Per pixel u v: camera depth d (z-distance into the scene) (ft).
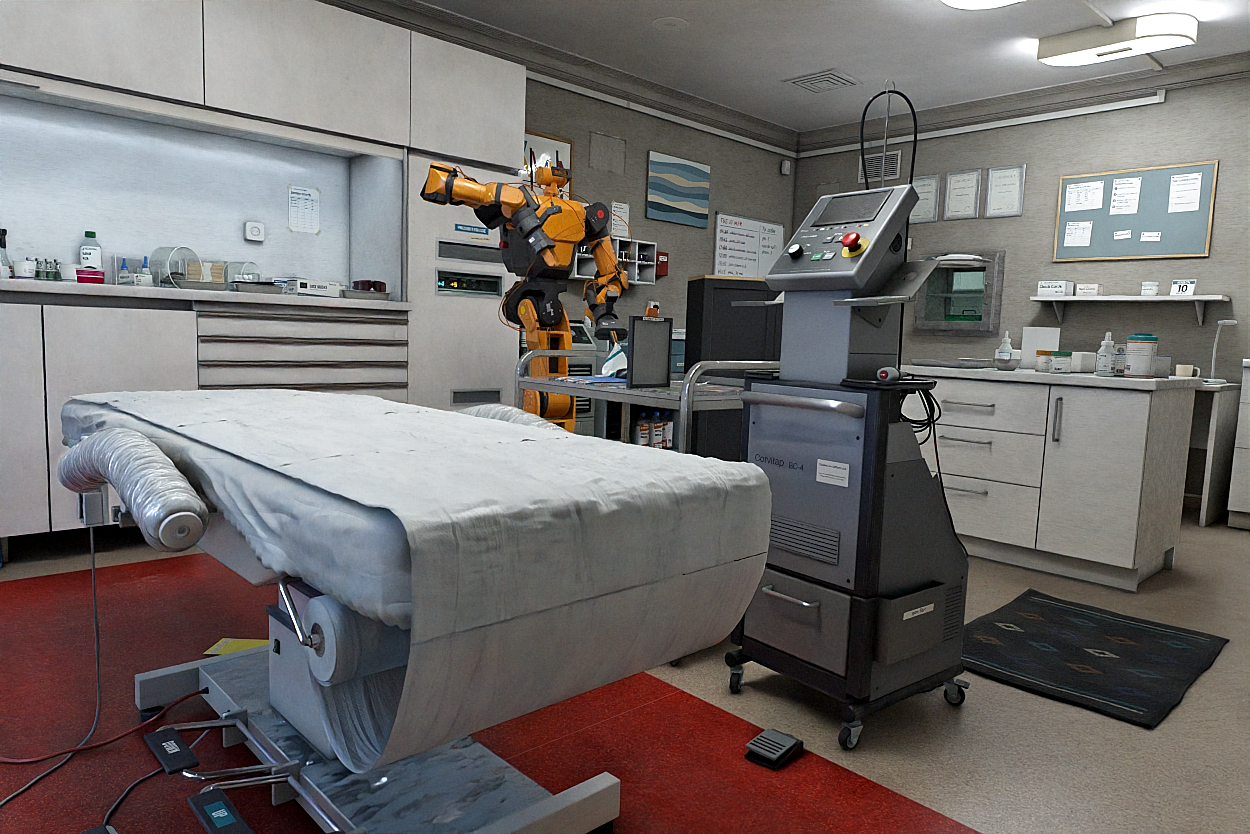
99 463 4.301
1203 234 15.223
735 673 6.745
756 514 3.927
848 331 5.818
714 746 5.855
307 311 11.178
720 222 19.798
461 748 5.066
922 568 6.146
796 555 6.183
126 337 9.697
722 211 19.864
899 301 5.545
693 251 19.294
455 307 12.765
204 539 4.835
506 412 5.926
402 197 12.091
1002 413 10.775
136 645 7.268
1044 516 10.451
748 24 14.081
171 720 5.941
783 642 6.335
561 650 3.239
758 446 6.445
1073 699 6.800
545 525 3.045
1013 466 10.704
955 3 12.067
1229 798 5.418
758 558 3.991
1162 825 5.080
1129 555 9.769
